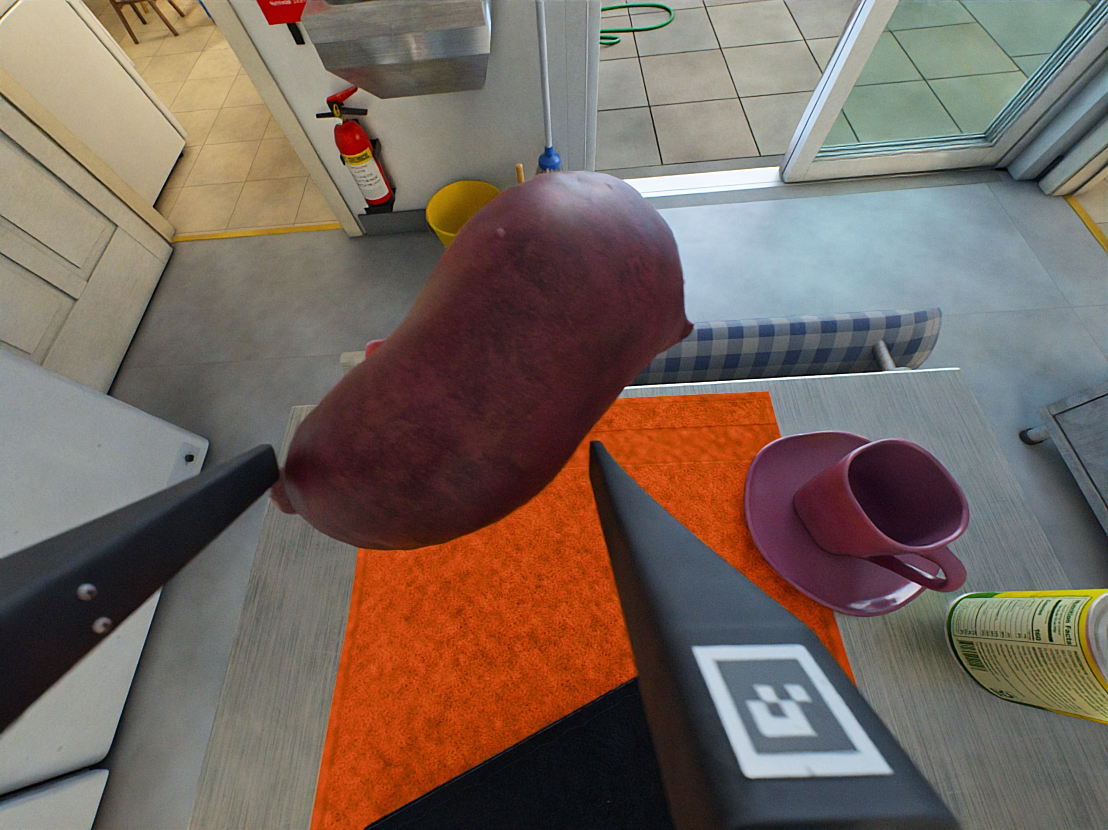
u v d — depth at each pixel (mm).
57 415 1009
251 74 1289
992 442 383
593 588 354
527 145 1524
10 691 65
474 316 96
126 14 2961
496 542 376
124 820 1053
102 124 1790
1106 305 1444
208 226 1961
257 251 1867
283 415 1506
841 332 450
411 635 350
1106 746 291
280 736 330
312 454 114
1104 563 1125
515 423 99
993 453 379
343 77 1039
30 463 954
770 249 1655
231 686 347
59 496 1004
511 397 97
